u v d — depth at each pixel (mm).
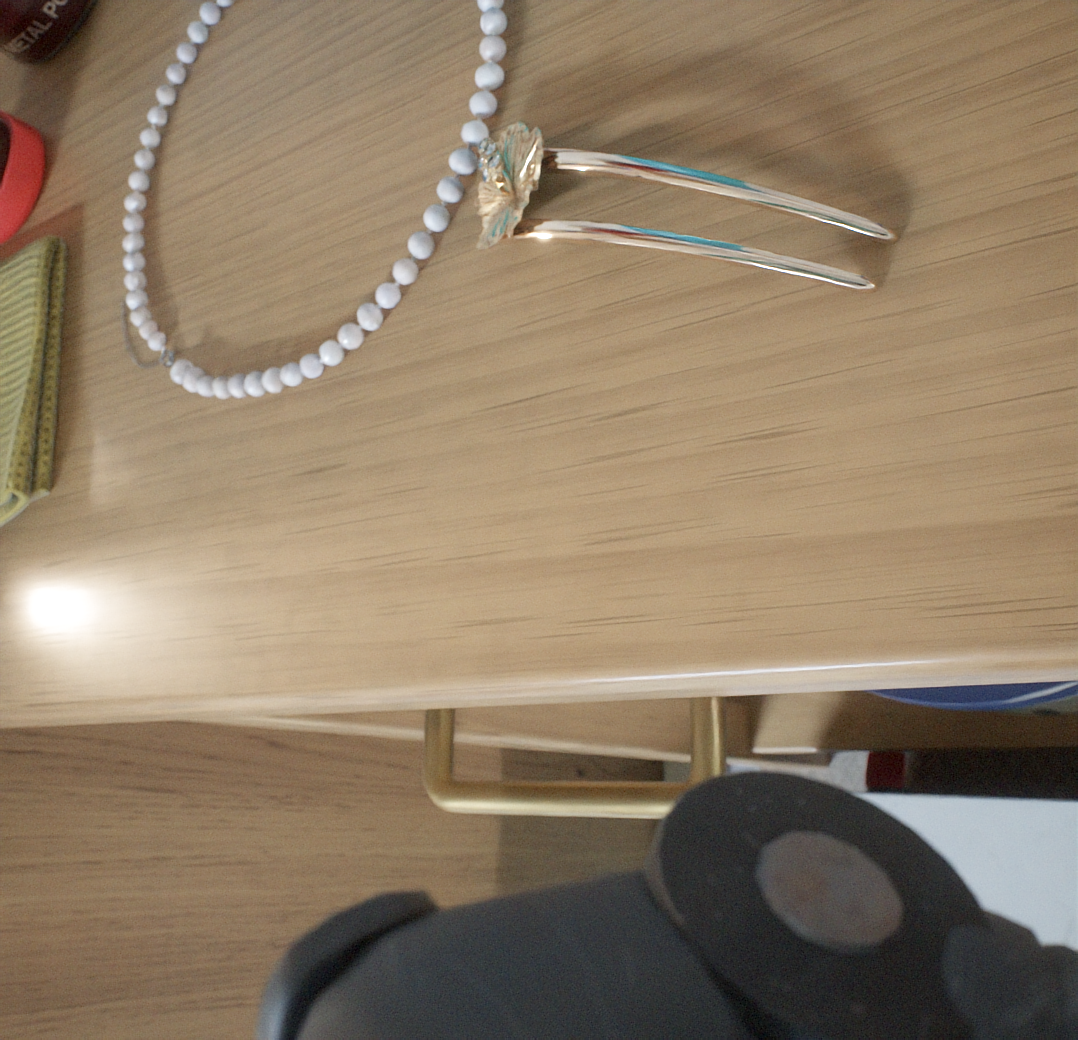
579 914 58
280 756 721
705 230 225
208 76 353
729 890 60
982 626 177
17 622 357
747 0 230
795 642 196
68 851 600
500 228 247
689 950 56
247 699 283
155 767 648
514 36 271
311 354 286
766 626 200
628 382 229
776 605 200
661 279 229
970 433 185
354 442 277
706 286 222
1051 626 171
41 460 359
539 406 243
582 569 227
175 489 319
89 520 343
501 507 243
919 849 66
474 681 239
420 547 256
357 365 282
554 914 58
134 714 315
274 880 705
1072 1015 57
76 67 410
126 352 350
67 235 389
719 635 205
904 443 191
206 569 303
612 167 225
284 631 278
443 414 260
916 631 184
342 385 284
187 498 314
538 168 240
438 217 267
